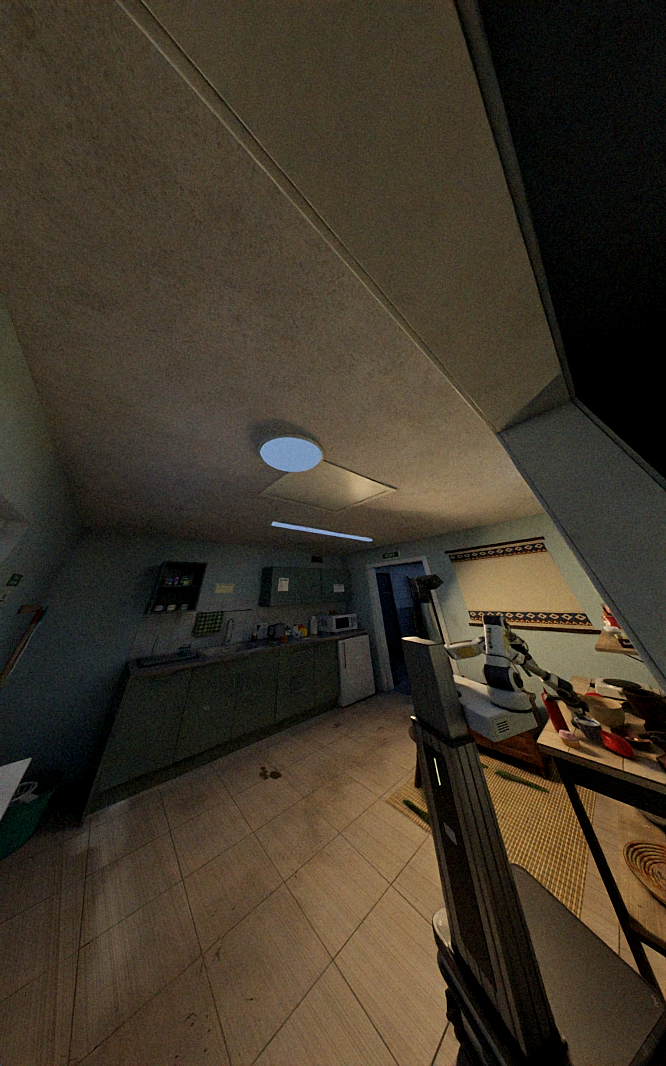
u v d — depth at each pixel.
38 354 0.686
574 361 0.772
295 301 0.586
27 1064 0.642
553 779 1.512
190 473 1.365
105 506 1.784
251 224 0.463
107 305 0.580
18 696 1.682
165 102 0.346
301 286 0.558
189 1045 0.660
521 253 0.289
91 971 0.800
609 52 0.325
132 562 2.430
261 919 0.912
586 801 1.350
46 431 0.963
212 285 0.550
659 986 0.726
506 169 0.233
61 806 1.459
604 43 0.319
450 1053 0.634
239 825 1.292
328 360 0.737
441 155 0.222
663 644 0.341
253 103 0.195
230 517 2.136
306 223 0.464
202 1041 0.665
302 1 0.162
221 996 0.739
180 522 2.219
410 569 5.690
